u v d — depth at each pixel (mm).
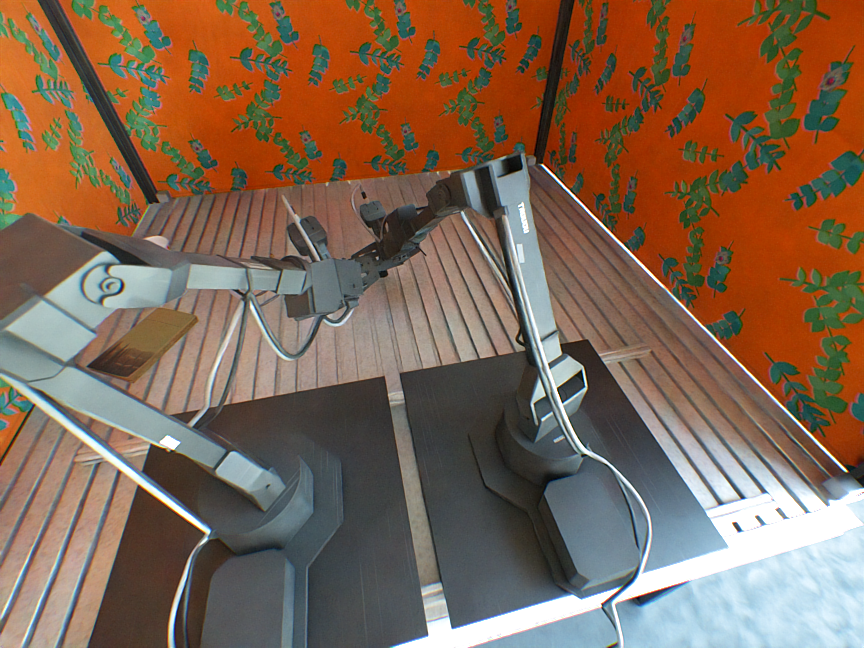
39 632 480
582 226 1139
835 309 607
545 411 511
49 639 475
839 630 1153
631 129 973
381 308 891
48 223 255
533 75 1252
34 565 530
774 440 662
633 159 982
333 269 477
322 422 655
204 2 966
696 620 1169
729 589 1224
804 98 604
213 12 982
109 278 237
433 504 562
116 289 239
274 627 420
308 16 1029
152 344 793
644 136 935
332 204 1228
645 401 728
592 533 486
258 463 460
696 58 771
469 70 1201
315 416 663
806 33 588
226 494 492
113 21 953
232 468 416
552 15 1151
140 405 314
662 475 592
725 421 687
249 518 472
